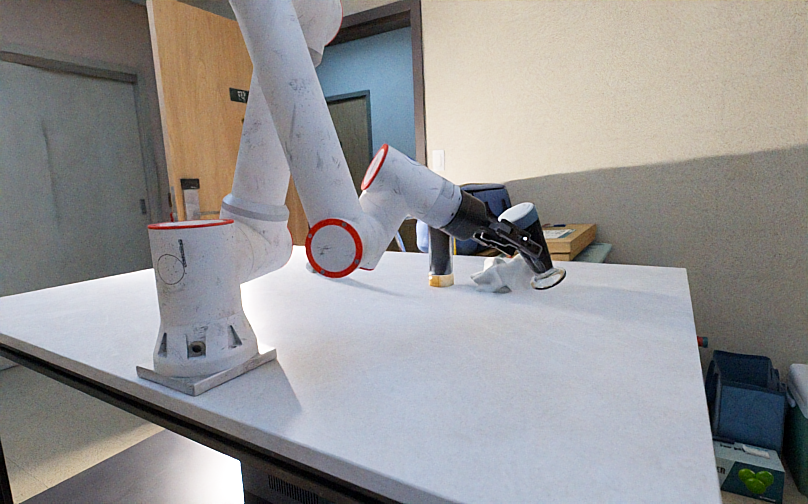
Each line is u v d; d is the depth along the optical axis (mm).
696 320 1915
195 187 2198
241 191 733
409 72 4296
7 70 2800
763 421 1554
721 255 1833
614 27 1899
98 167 3307
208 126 2291
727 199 1793
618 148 1965
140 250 3598
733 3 1687
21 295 1242
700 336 1917
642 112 1896
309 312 962
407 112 4376
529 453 442
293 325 877
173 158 2137
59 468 1808
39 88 2978
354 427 502
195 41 2208
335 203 568
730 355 1841
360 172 4830
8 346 926
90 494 1301
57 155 3082
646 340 724
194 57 2207
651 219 1942
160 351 632
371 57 4486
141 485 1332
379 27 2607
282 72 550
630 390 561
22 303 1149
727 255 1822
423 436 478
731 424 1607
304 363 688
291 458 487
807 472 1472
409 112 4364
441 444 463
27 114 2896
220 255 631
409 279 1245
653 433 467
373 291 1124
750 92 1703
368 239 588
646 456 430
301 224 2906
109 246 3396
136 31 3447
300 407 552
